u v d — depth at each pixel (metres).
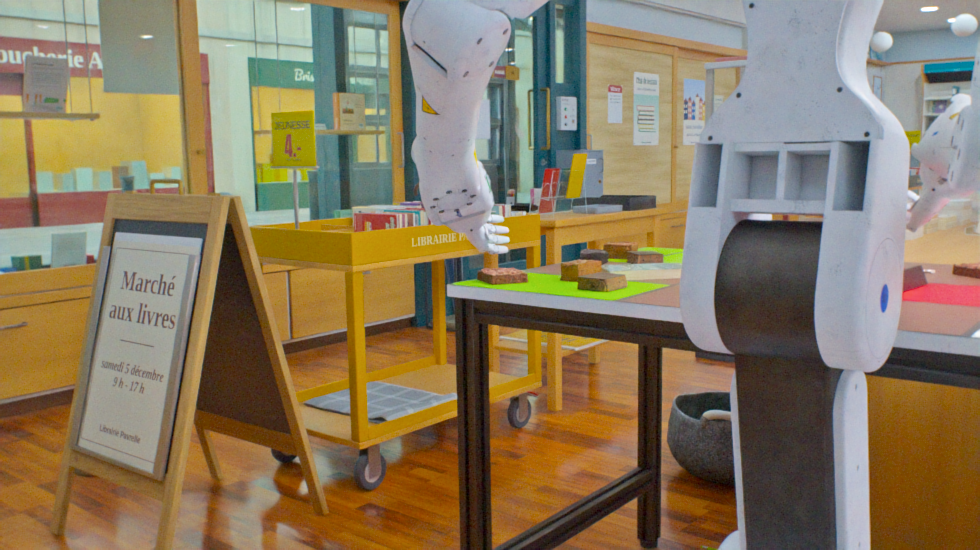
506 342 3.974
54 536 2.580
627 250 2.121
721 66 4.434
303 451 2.621
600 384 4.165
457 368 1.795
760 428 1.025
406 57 5.403
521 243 3.339
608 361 4.619
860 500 1.037
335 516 2.690
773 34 0.957
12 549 2.499
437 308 3.764
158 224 2.505
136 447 2.392
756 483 1.050
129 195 2.597
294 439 2.626
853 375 0.982
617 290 1.656
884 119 0.904
